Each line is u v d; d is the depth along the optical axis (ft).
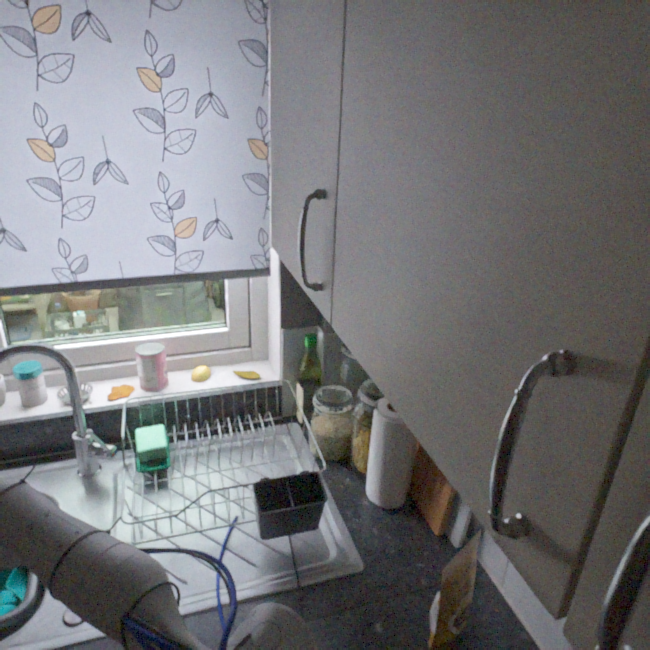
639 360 0.963
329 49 2.274
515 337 1.290
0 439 4.062
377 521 3.755
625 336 0.987
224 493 3.833
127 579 1.993
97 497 3.870
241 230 4.102
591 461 1.098
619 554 1.054
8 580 3.697
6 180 3.467
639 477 0.989
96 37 3.305
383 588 3.273
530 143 1.172
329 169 2.431
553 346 1.169
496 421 1.401
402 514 3.823
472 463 1.534
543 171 1.143
